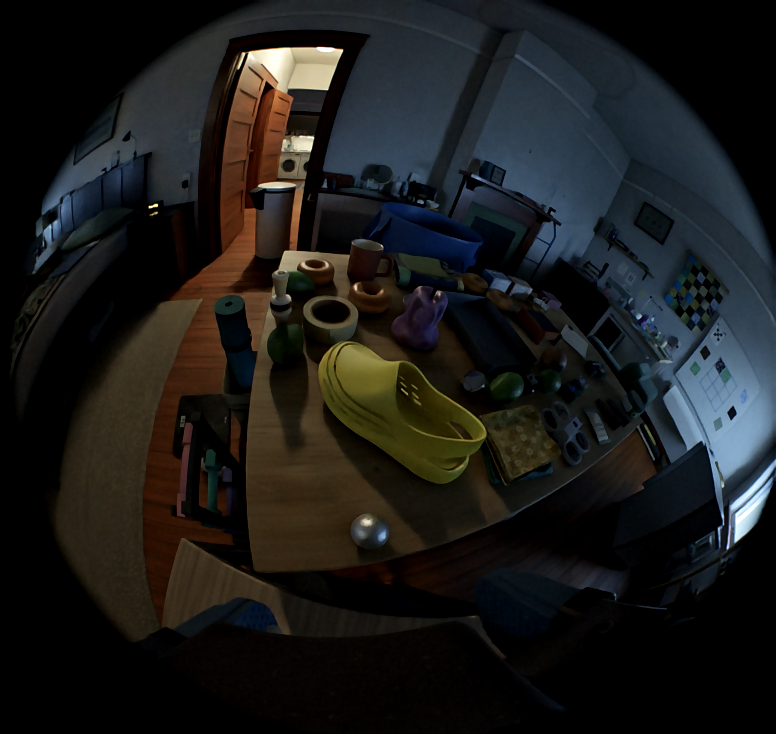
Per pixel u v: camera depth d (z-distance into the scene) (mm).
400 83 990
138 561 306
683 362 1416
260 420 295
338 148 1367
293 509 234
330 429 321
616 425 496
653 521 629
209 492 427
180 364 1010
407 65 847
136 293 1179
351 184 1638
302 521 228
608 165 1554
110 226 641
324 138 1258
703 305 1060
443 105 1185
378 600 534
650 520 660
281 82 1589
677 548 392
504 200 1658
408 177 1690
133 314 1051
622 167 1528
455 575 750
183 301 1298
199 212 1324
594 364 646
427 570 752
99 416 568
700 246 915
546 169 1455
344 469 288
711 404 975
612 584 665
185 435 367
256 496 228
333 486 269
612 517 1053
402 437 282
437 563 780
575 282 2456
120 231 777
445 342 526
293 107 3535
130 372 821
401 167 1607
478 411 418
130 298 1123
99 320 751
